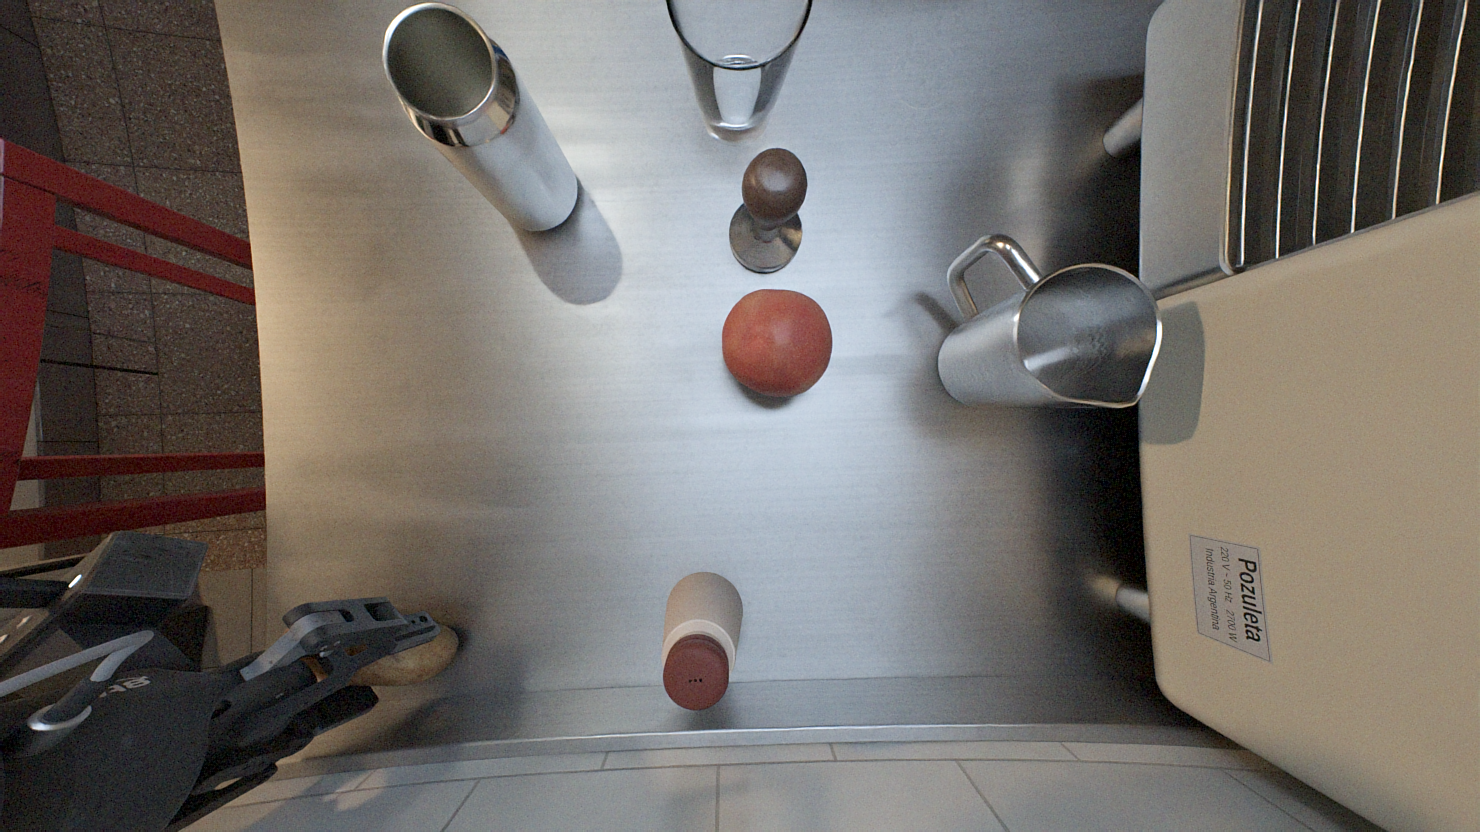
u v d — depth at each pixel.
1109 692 0.347
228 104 1.270
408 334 0.370
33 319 0.441
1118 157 0.369
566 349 0.370
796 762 0.295
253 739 0.245
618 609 0.370
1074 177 0.370
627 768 0.295
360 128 0.370
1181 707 0.304
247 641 1.270
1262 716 0.261
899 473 0.370
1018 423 0.370
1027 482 0.370
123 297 1.270
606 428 0.370
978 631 0.370
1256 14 0.273
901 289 0.370
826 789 0.272
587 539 0.370
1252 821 0.260
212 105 1.270
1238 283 0.261
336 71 0.370
